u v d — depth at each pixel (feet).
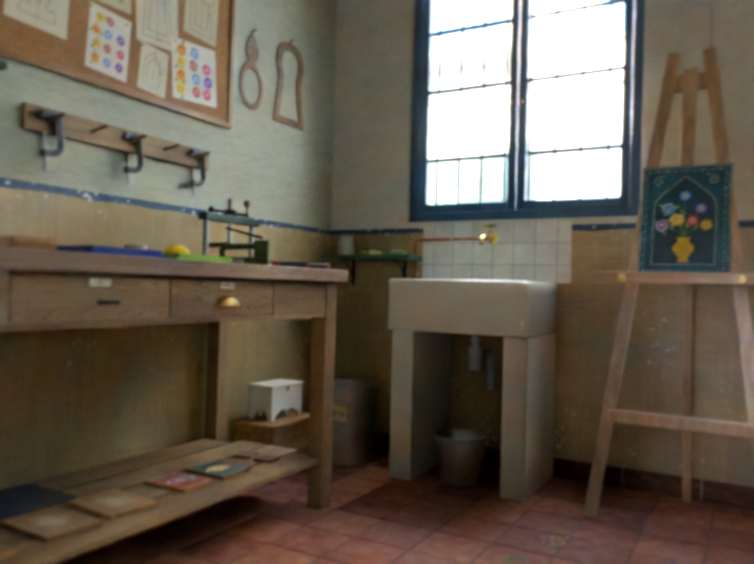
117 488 6.755
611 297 9.512
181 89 8.688
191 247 8.946
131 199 8.082
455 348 10.646
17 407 6.882
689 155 8.271
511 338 8.782
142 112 8.209
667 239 8.080
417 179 11.162
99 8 7.603
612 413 8.151
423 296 9.235
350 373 11.581
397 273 11.186
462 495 8.859
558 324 9.865
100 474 7.230
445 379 10.498
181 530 7.347
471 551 6.969
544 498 8.832
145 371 8.307
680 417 7.828
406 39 11.221
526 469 8.698
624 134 9.581
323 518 7.841
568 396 9.768
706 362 8.906
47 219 7.137
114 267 5.339
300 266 8.008
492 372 10.302
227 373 9.126
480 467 9.370
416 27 11.246
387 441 11.187
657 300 9.218
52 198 7.183
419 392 9.693
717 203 7.921
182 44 8.693
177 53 8.621
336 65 11.890
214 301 6.494
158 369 8.486
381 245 11.349
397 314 9.424
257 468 7.615
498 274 10.299
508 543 7.217
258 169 10.118
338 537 7.261
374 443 11.316
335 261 11.791
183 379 8.858
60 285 5.062
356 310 11.556
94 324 5.325
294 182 10.906
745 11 8.797
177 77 8.626
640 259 8.167
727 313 8.801
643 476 9.241
